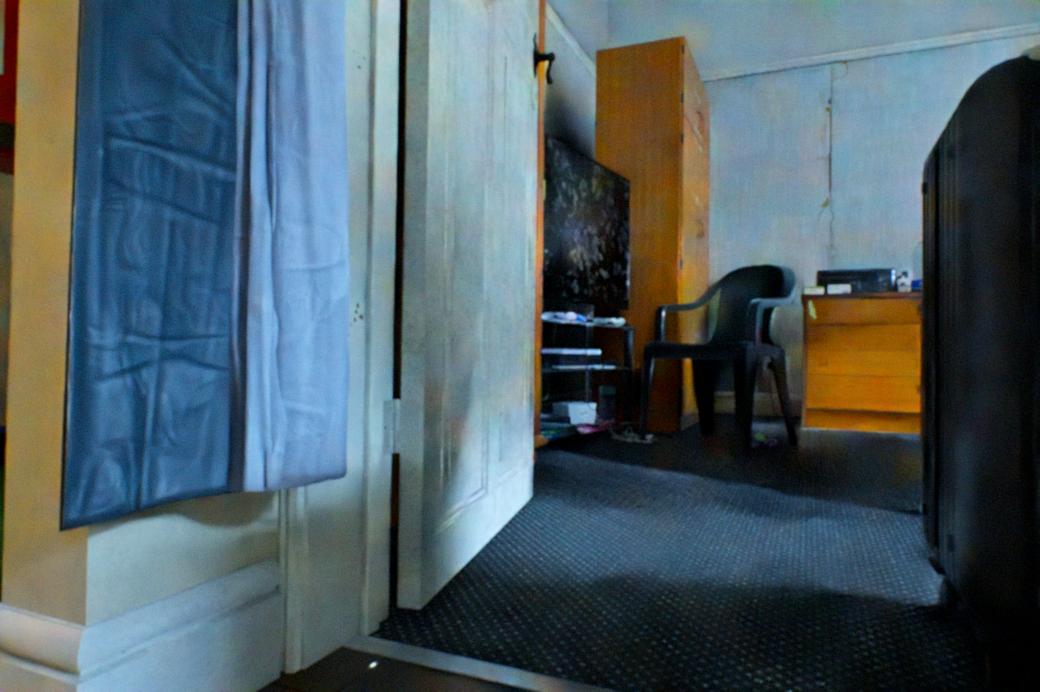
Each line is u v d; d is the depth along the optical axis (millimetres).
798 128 4111
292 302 640
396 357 1489
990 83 736
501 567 1161
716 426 3451
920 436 2878
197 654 661
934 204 902
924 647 864
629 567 1170
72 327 495
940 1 3827
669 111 3228
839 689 753
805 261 4077
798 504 1680
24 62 630
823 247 4039
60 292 601
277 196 638
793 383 4087
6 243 1029
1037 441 699
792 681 770
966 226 756
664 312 2899
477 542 1208
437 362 994
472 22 1159
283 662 778
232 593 702
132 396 542
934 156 903
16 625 594
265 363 630
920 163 3847
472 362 1177
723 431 3234
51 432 601
